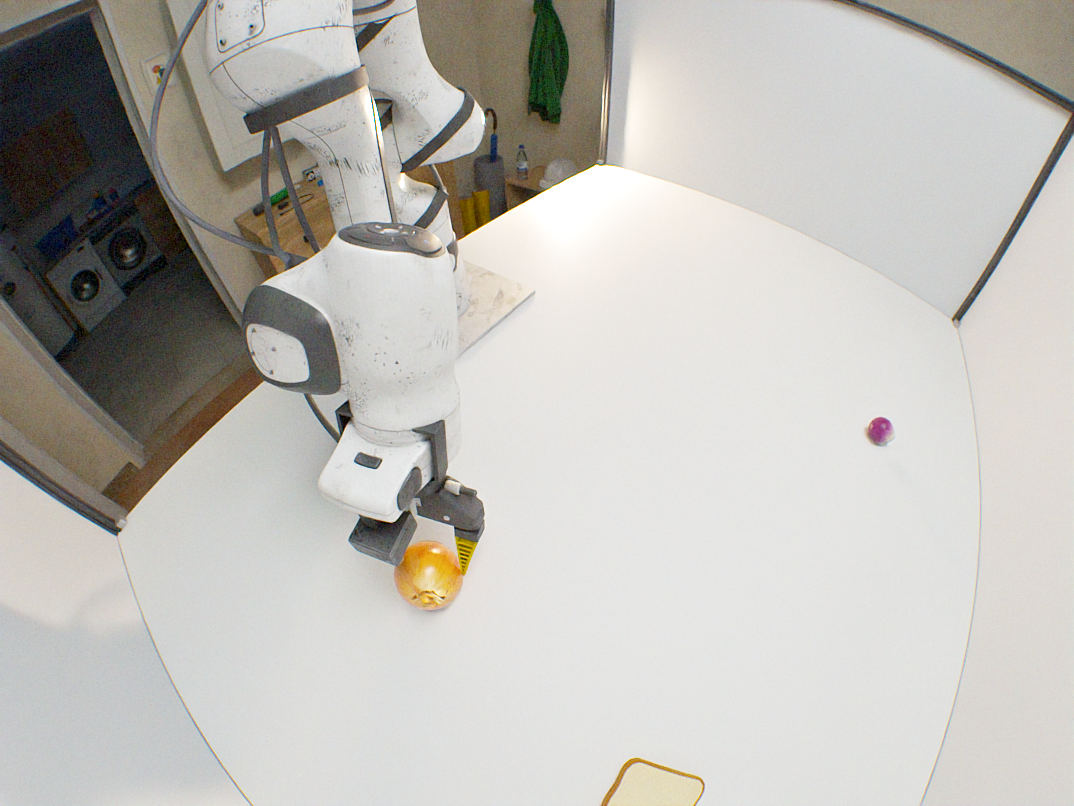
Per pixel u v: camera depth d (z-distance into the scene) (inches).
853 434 21.12
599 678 14.41
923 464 19.11
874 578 15.37
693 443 21.53
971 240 22.43
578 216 38.11
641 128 41.53
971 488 17.26
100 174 81.48
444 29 65.36
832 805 8.35
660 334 27.01
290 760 11.27
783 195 36.15
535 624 16.07
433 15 60.93
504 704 13.84
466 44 72.14
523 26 64.53
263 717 12.44
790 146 31.75
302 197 57.01
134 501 54.50
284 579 17.09
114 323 96.33
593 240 34.99
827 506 18.39
